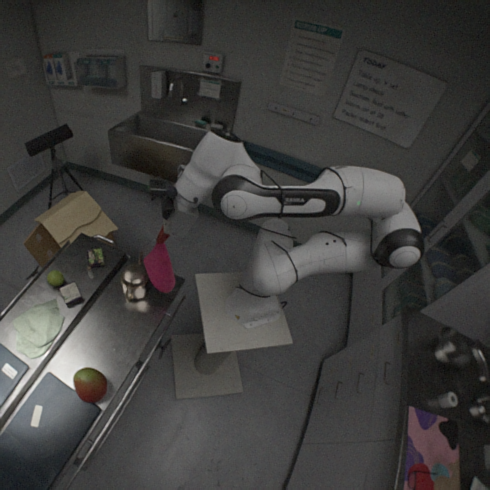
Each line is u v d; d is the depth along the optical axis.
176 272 2.122
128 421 1.462
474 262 0.710
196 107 1.739
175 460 1.322
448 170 0.998
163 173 1.797
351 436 0.888
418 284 1.067
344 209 0.446
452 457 0.521
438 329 0.818
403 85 0.938
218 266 2.157
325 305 1.920
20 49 1.726
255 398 1.529
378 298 1.433
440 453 0.538
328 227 1.912
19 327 0.929
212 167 0.528
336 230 1.886
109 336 0.936
